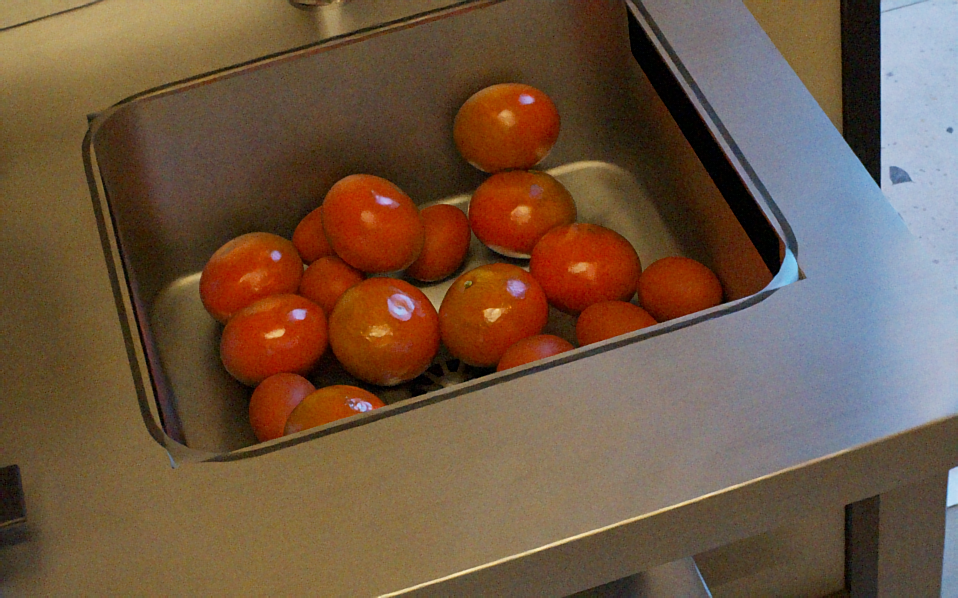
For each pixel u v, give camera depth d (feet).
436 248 4.175
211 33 4.187
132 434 3.332
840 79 5.188
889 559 3.470
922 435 3.148
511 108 4.135
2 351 3.525
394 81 4.204
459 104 4.292
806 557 6.430
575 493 3.120
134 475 3.261
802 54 5.097
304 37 4.132
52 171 3.900
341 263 4.113
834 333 3.310
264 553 3.103
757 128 3.733
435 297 4.229
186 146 4.151
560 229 4.058
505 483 3.153
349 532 3.116
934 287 3.362
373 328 3.939
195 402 4.081
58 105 4.065
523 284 3.975
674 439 3.179
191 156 4.170
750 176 3.633
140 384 3.419
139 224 4.197
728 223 3.820
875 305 3.347
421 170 4.375
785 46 5.064
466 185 4.438
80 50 4.205
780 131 3.719
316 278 4.101
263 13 4.218
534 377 3.320
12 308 3.609
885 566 3.480
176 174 4.188
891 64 8.673
